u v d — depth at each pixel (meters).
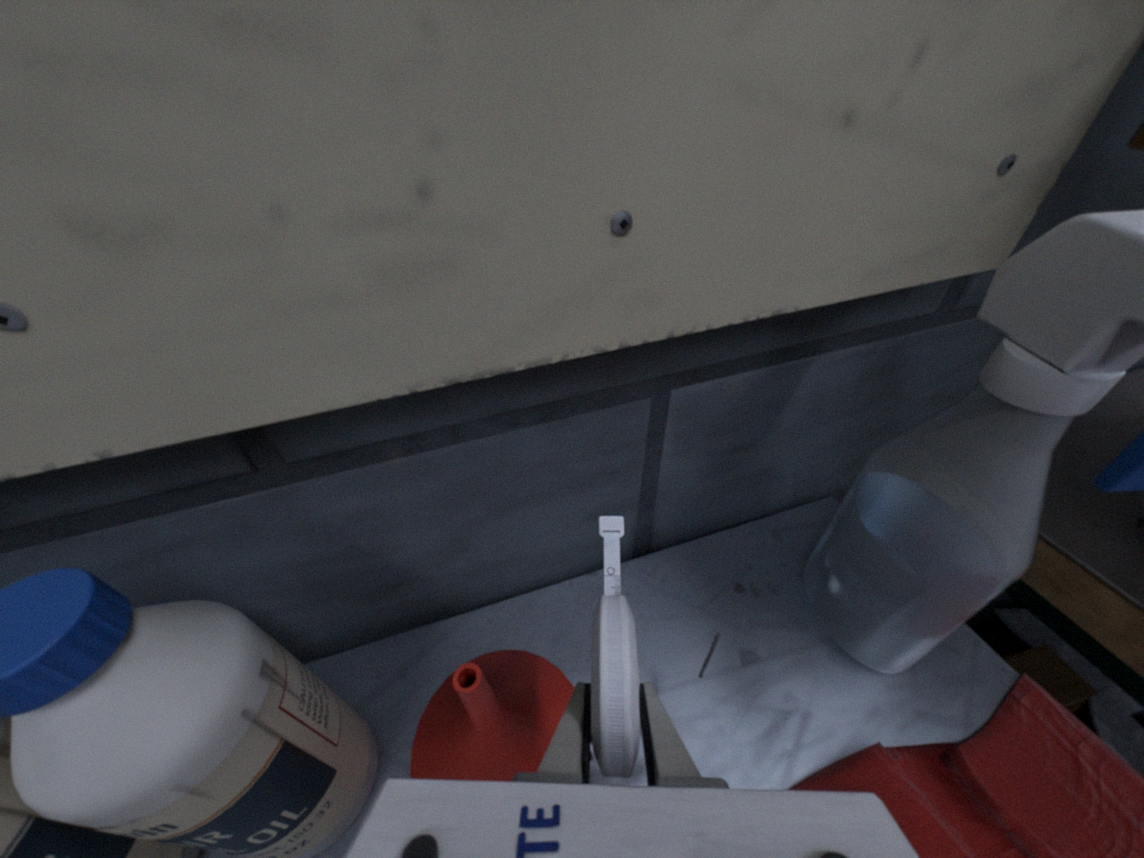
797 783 0.228
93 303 0.117
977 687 0.257
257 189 0.112
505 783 0.091
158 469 0.183
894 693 0.257
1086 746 0.233
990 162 0.178
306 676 0.191
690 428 0.273
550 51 0.113
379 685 0.274
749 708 0.255
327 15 0.097
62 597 0.118
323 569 0.254
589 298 0.161
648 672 0.272
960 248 0.204
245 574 0.237
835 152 0.155
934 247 0.198
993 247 0.210
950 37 0.142
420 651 0.289
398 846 0.079
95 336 0.122
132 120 0.098
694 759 0.238
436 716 0.239
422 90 0.110
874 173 0.165
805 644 0.280
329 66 0.102
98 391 0.130
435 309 0.146
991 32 0.145
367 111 0.109
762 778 0.230
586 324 0.168
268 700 0.159
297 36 0.098
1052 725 0.240
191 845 0.160
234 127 0.104
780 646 0.280
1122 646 0.253
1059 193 0.244
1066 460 0.320
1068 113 0.175
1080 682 0.790
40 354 0.120
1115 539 0.270
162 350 0.129
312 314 0.135
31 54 0.088
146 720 0.127
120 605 0.128
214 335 0.131
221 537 0.217
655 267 0.161
